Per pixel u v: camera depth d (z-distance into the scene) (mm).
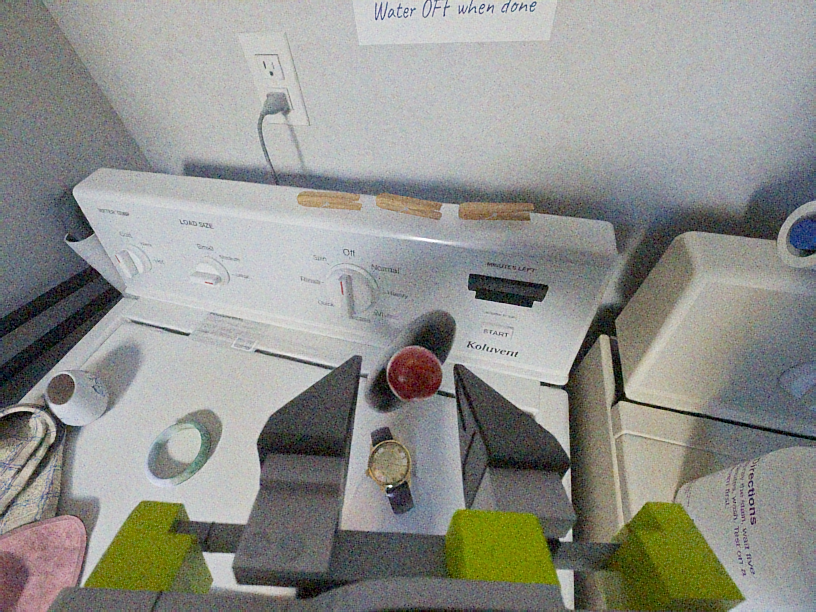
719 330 314
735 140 375
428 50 389
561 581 290
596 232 326
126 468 371
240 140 554
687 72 342
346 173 549
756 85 335
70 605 71
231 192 412
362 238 363
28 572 302
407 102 439
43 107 484
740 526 235
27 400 434
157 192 425
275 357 455
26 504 338
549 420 379
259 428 392
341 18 387
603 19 329
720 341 320
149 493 354
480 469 108
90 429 403
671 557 86
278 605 75
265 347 465
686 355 338
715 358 331
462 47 378
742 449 347
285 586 83
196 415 407
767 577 206
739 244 304
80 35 487
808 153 365
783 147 367
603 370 449
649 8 315
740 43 316
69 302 558
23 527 320
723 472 277
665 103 367
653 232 484
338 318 446
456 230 342
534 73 379
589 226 331
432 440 372
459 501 333
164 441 385
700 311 308
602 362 457
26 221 488
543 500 96
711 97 352
